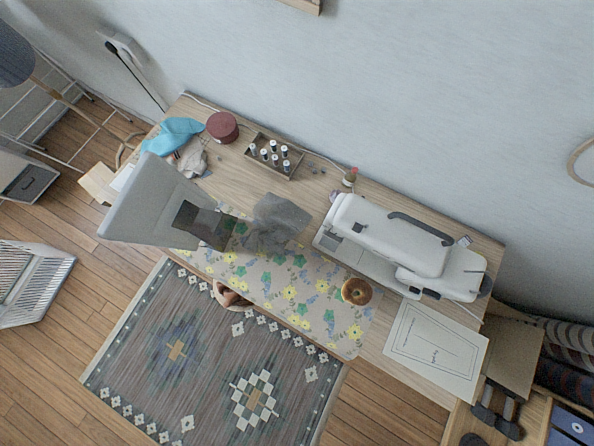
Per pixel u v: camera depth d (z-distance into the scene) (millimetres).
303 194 749
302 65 486
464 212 664
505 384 916
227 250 702
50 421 1217
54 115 1699
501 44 292
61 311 1365
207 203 577
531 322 999
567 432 764
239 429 1193
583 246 541
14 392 1255
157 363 1281
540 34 267
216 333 1318
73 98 1751
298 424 1196
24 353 1307
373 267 596
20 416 1225
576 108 312
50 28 1036
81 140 1683
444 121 432
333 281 673
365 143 613
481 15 278
